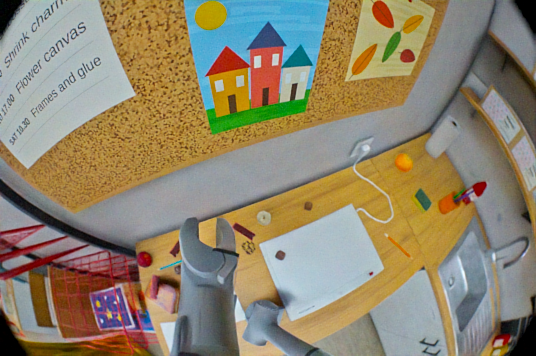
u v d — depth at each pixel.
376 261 0.514
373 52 0.257
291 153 0.494
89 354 0.352
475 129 0.517
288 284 0.496
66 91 0.116
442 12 0.166
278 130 0.361
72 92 0.123
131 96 0.182
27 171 0.127
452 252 0.496
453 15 0.181
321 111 0.358
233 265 0.194
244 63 0.216
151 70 0.170
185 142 0.292
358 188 0.673
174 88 0.206
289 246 0.555
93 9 0.070
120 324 0.473
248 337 0.332
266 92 0.272
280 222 0.615
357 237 0.560
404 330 0.622
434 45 0.283
